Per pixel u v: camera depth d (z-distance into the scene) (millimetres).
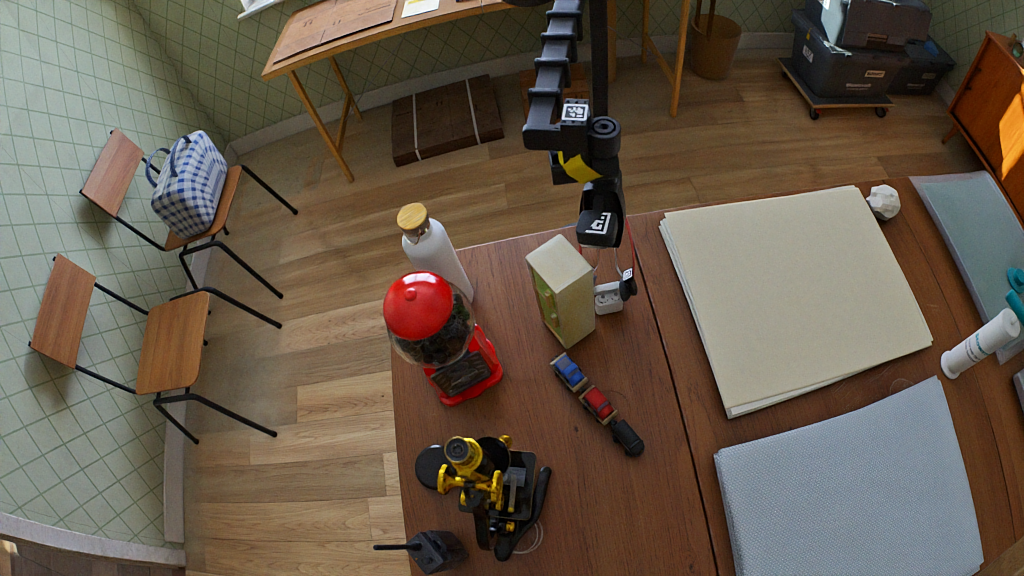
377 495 1464
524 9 2035
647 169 1978
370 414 1598
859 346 755
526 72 2016
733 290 832
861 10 1434
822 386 741
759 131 2046
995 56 1318
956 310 784
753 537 621
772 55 2335
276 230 2046
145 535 1180
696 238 889
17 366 763
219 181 1545
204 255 1985
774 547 608
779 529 620
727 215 907
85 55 1045
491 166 2064
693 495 707
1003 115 1411
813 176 1901
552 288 661
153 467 1357
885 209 861
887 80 1846
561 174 623
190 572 1322
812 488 641
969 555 519
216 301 1900
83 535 860
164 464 1423
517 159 2068
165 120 1679
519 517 617
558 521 711
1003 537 544
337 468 1514
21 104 742
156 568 1319
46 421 853
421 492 749
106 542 956
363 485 1482
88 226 1180
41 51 781
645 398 790
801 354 763
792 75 2067
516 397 812
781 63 2121
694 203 1878
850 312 787
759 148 1995
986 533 561
